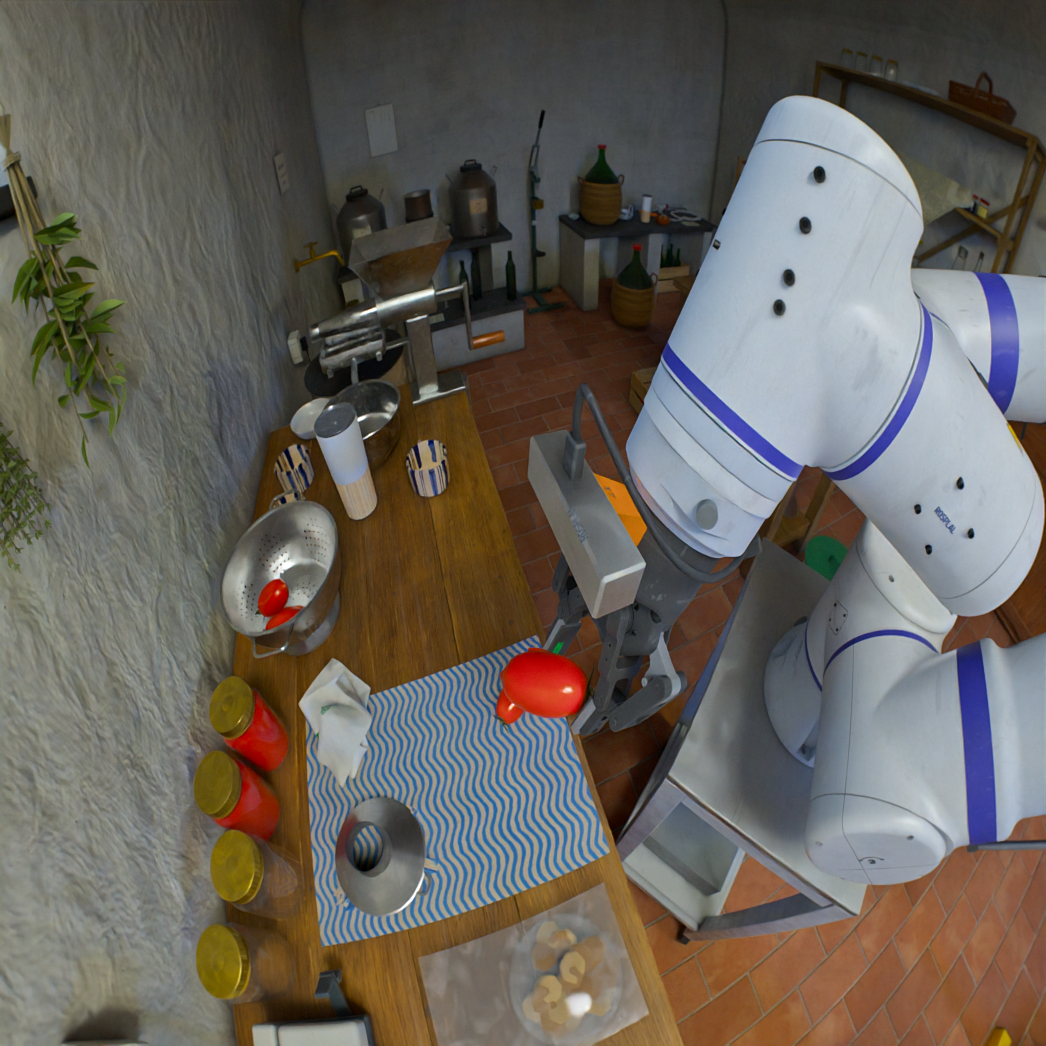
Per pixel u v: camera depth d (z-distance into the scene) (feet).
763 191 0.501
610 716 0.926
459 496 2.893
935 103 3.735
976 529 0.444
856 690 1.076
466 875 1.561
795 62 6.847
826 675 1.296
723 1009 2.757
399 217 9.553
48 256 0.750
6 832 0.480
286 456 3.054
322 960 1.310
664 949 3.226
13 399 0.753
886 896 2.938
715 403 0.605
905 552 0.592
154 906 0.965
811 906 1.457
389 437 2.950
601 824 1.666
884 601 1.133
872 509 0.594
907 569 1.137
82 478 1.135
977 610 0.497
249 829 1.466
